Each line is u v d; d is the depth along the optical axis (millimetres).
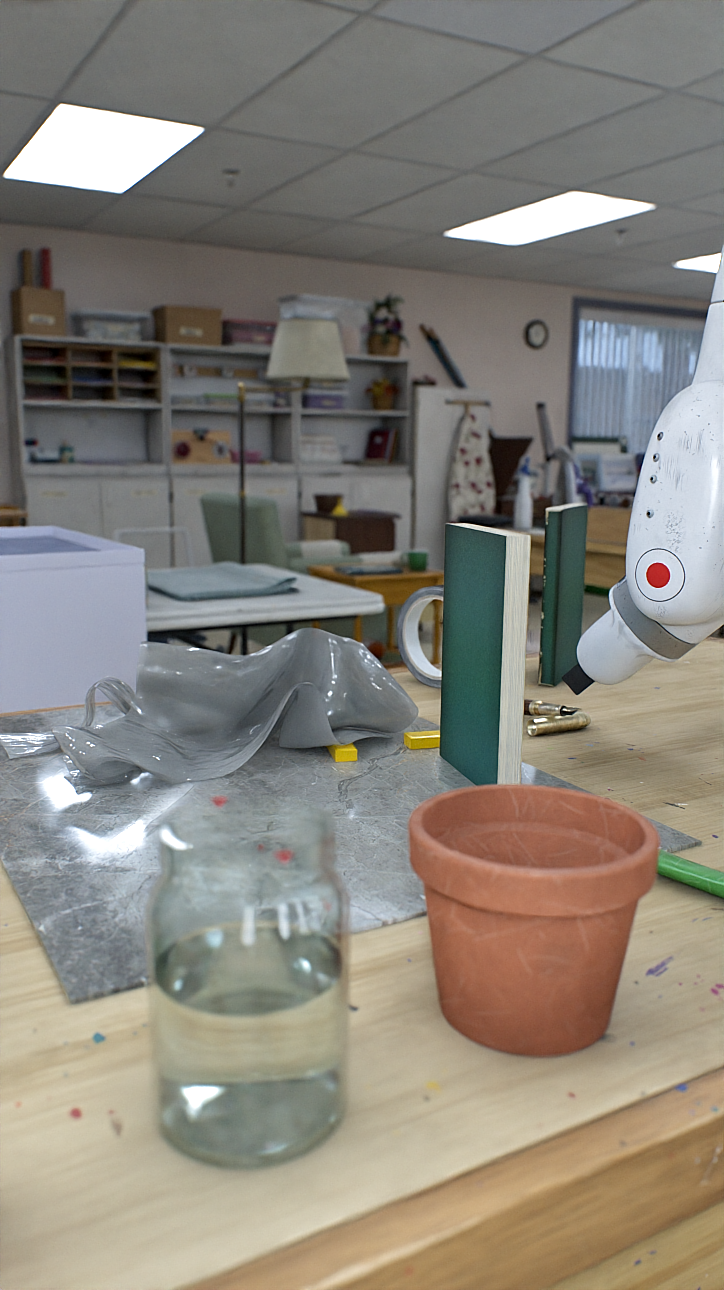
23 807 663
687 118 3754
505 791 466
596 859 448
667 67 3250
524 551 654
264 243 6168
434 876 395
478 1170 338
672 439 690
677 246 6114
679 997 447
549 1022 395
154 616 2208
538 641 3128
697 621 721
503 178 4613
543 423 7554
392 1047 407
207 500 4864
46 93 3559
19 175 4665
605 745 826
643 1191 355
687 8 2812
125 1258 300
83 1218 315
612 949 396
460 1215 318
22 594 1456
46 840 609
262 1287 289
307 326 3859
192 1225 313
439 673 1028
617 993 449
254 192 4938
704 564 688
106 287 5987
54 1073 388
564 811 462
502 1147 349
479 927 390
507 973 390
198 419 6382
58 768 744
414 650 1043
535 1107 371
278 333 3921
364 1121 362
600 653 792
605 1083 385
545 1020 395
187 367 6219
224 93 3541
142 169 4544
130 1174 334
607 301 7821
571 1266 343
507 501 6999
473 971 398
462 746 737
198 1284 290
